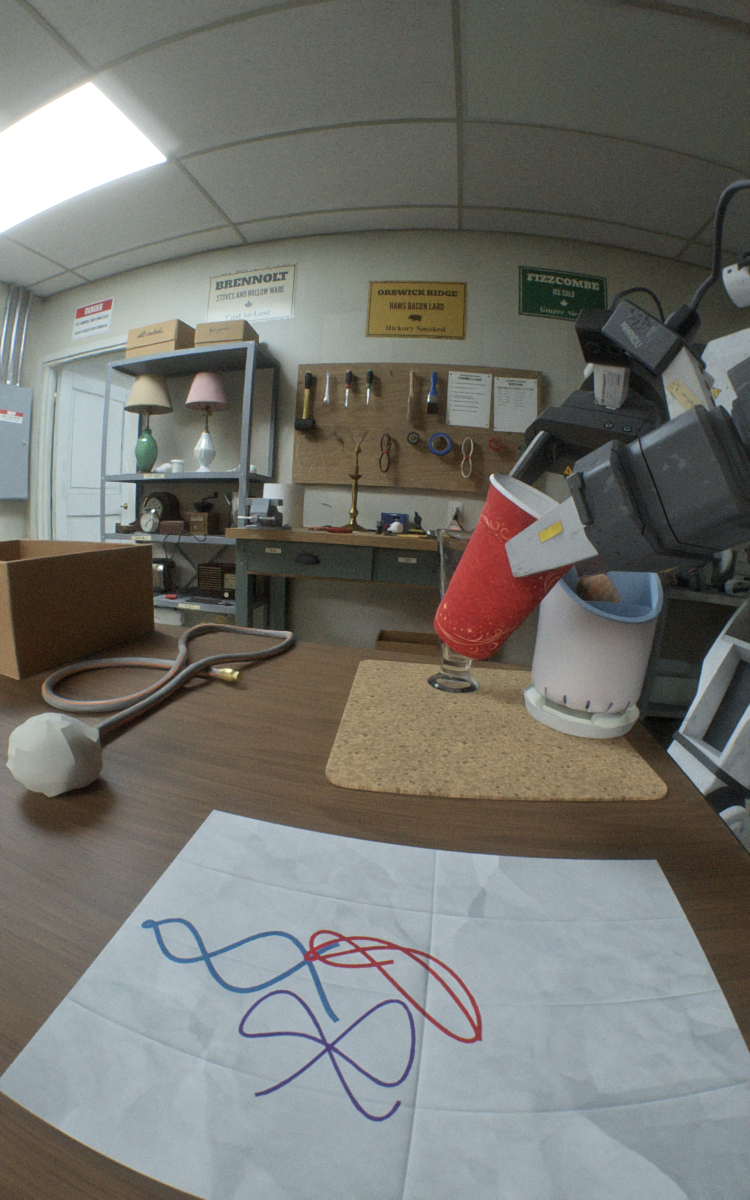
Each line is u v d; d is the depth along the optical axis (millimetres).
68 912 174
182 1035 125
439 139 1217
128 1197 57
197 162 1351
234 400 2315
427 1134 91
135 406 2267
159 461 2475
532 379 1968
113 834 239
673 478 152
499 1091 106
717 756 486
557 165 1240
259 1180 72
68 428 2821
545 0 487
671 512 155
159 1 511
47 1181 53
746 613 556
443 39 707
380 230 1952
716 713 556
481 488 2131
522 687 529
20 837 217
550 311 1893
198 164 1366
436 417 2104
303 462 2282
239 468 2083
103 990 137
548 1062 115
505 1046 126
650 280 1729
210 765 333
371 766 345
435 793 312
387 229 1938
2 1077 82
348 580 1792
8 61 554
